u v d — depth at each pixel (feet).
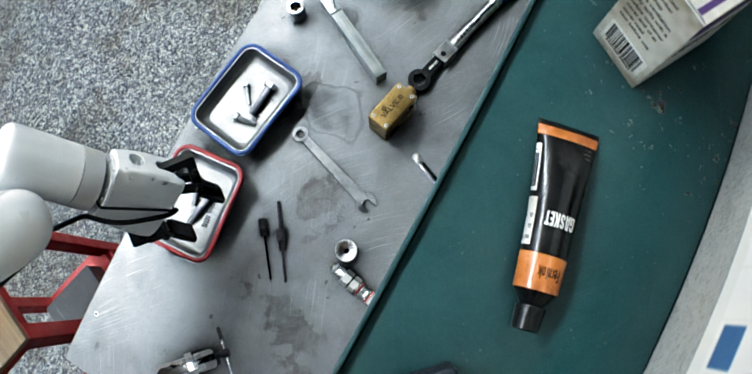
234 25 6.208
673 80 1.372
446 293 1.306
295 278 2.895
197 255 2.827
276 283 2.892
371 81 3.029
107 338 2.857
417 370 1.284
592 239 1.319
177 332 2.861
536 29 1.391
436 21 3.074
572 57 1.381
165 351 2.848
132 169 2.145
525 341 1.290
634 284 1.304
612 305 1.298
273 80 2.995
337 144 2.985
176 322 2.868
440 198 1.336
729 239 1.181
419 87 2.969
